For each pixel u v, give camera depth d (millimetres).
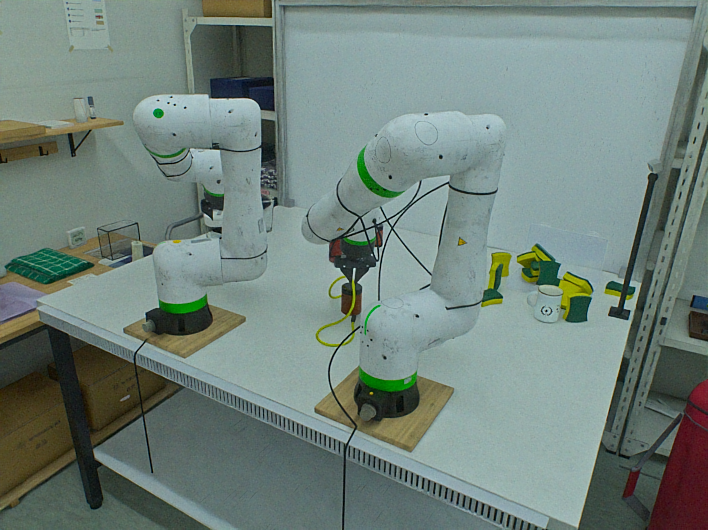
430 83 2189
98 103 2590
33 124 2149
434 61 2151
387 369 1193
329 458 2066
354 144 2464
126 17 2619
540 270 1841
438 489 1093
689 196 2375
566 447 1183
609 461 2413
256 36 3181
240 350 1510
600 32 1834
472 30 2042
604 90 1882
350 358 1486
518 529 1024
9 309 1970
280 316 1693
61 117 2446
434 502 1883
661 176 1850
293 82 2517
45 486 2205
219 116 1286
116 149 2732
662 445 2351
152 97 1263
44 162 2422
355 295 1677
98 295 1795
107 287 1851
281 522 1791
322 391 1347
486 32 2020
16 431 2105
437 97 2193
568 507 1032
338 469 2015
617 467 2380
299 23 2399
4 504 2072
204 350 1505
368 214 1437
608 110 1896
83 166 2593
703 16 1650
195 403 2348
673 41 1738
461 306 1236
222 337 1571
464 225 1172
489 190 1137
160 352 1492
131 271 1976
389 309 1177
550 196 2099
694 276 2471
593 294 1891
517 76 2012
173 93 2968
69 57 2417
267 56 3190
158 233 3091
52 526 2030
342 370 1433
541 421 1262
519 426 1244
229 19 2687
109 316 1667
